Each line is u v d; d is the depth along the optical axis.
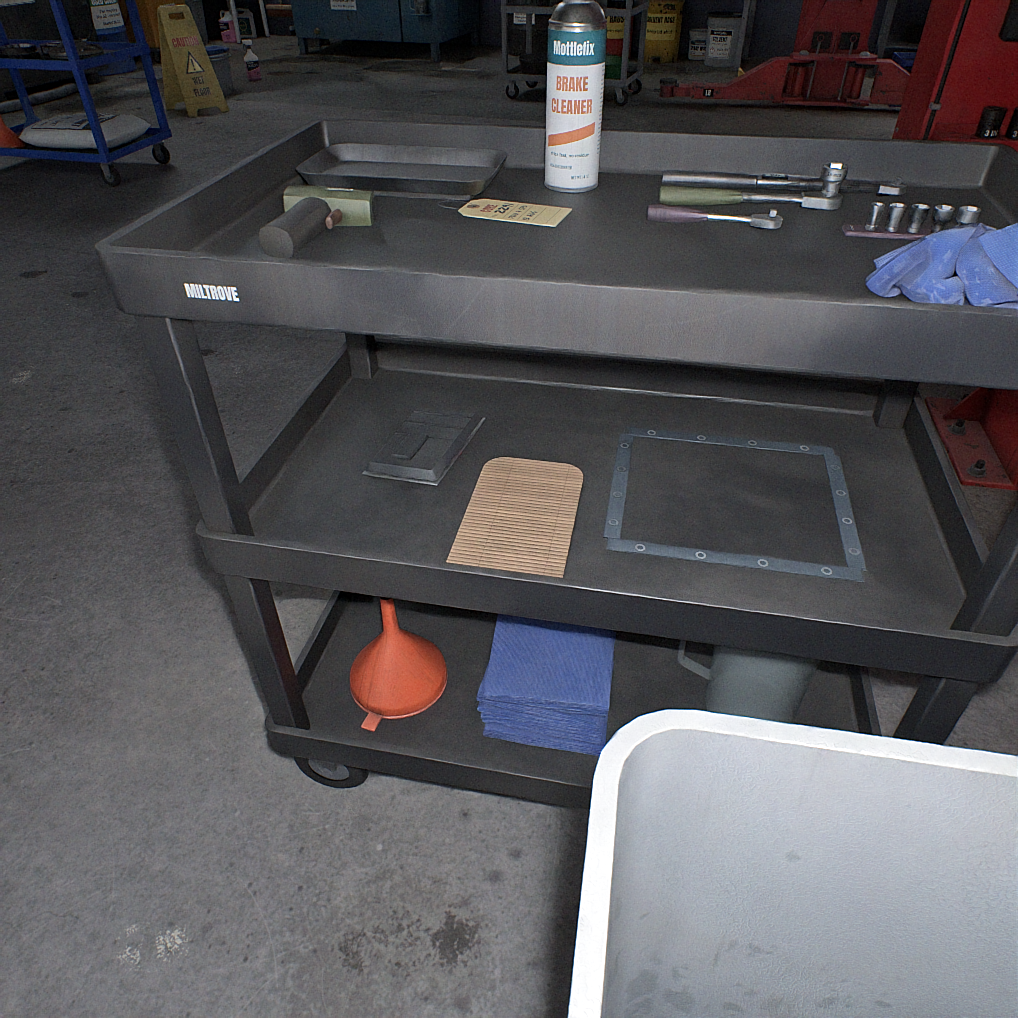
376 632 1.270
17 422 2.108
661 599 0.756
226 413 2.135
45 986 1.008
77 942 1.051
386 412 1.125
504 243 0.774
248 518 0.867
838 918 0.346
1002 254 0.567
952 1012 0.376
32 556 1.674
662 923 0.376
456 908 1.081
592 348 0.601
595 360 1.147
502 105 5.291
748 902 0.352
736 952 0.380
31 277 2.929
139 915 1.078
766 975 0.388
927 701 0.796
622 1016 0.433
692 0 6.691
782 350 0.570
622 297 0.570
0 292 2.818
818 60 5.047
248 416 2.122
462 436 1.038
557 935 1.052
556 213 0.841
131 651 1.459
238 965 1.026
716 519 0.925
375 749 1.041
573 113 0.850
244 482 0.922
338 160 0.976
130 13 3.755
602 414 1.115
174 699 1.370
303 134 0.964
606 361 1.144
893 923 0.340
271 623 0.957
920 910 0.330
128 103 5.463
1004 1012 0.367
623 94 5.176
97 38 5.990
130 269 0.641
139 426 2.086
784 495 0.961
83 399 2.203
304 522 0.928
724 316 0.563
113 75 6.362
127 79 6.211
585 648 1.098
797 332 0.560
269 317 0.643
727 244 0.766
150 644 1.472
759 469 1.005
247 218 0.842
